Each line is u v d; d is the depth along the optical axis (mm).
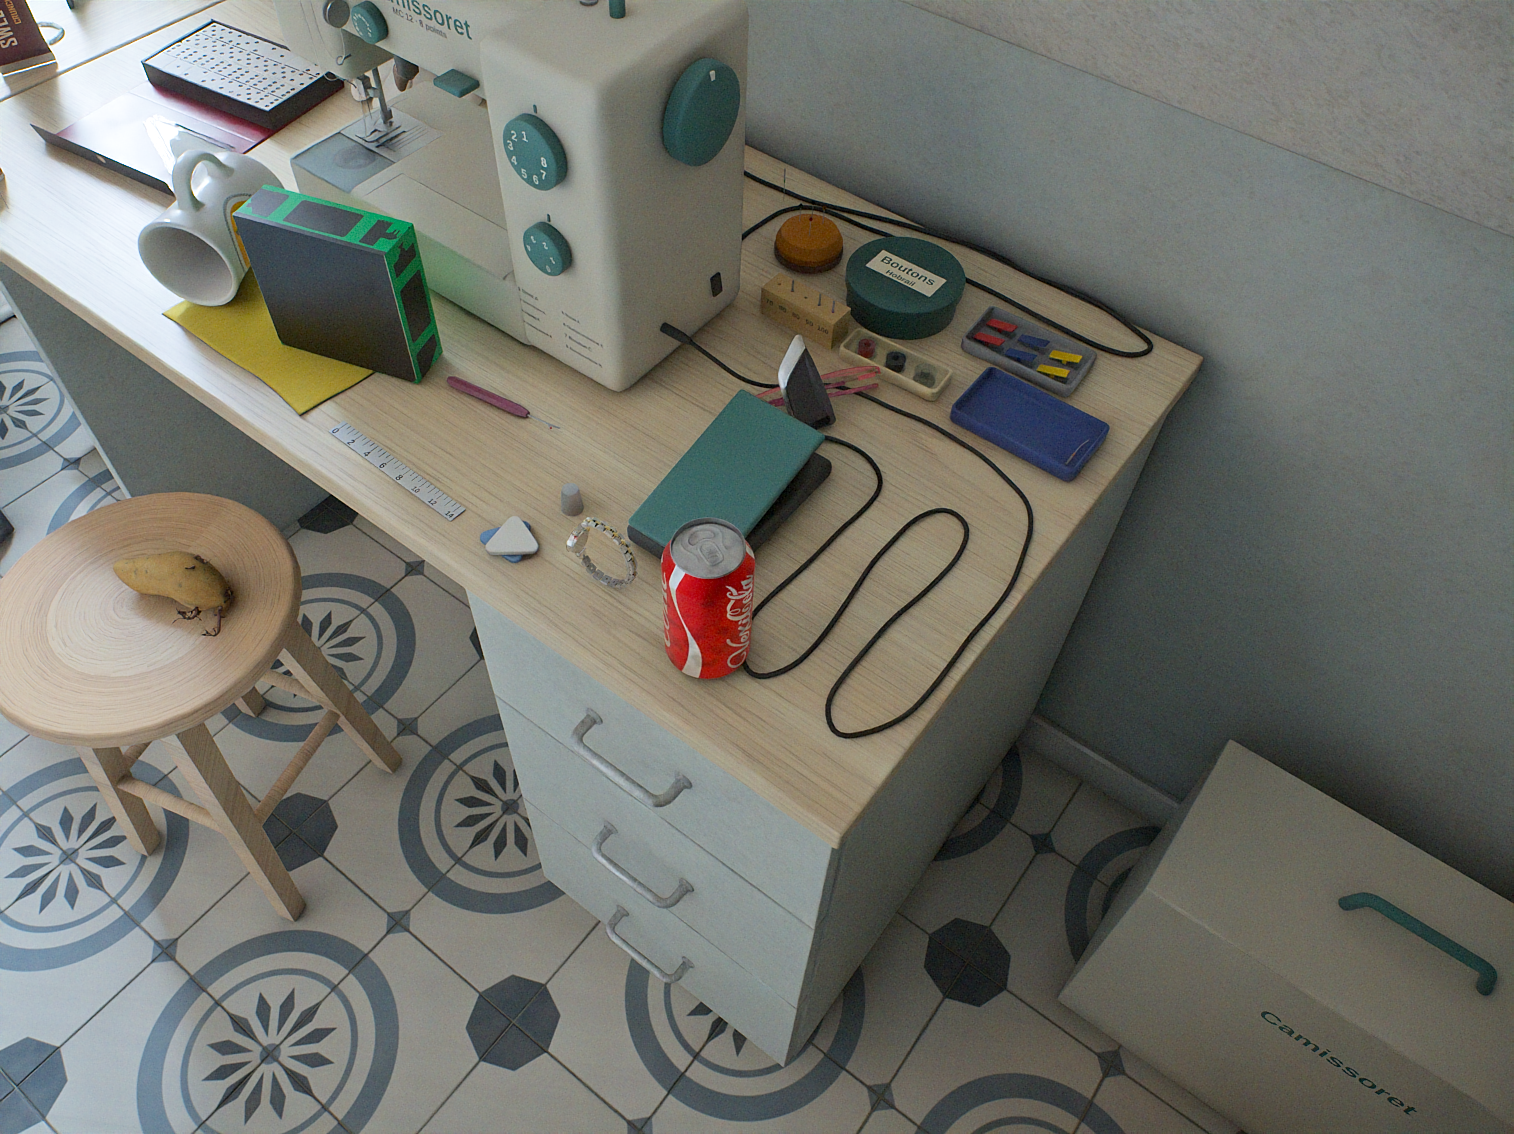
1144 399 1024
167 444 1578
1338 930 1129
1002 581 894
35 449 1937
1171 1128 1353
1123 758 1555
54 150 1194
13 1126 1313
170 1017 1391
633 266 903
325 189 1071
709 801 925
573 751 1058
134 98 1254
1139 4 874
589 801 1126
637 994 1426
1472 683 1129
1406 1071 1075
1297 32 809
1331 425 1045
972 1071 1385
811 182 1206
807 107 1182
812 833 838
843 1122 1345
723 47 854
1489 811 1219
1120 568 1328
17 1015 1386
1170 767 1504
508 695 1071
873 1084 1372
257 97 1225
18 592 1194
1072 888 1529
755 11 1146
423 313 975
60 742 1103
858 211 1170
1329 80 829
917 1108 1357
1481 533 1021
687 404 1000
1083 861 1553
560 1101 1349
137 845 1494
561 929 1472
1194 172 973
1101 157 1016
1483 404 947
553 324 977
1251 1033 1203
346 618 1751
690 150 849
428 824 1553
